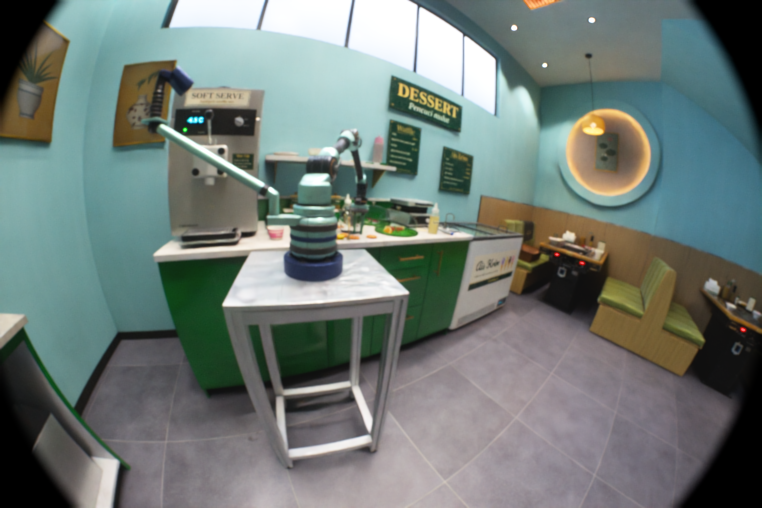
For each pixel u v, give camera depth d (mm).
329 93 1358
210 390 911
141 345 1011
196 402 812
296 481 585
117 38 445
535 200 3288
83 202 662
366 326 1244
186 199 753
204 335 790
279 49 1081
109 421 427
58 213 448
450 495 553
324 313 482
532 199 3285
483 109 2142
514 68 2272
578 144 2447
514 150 2649
